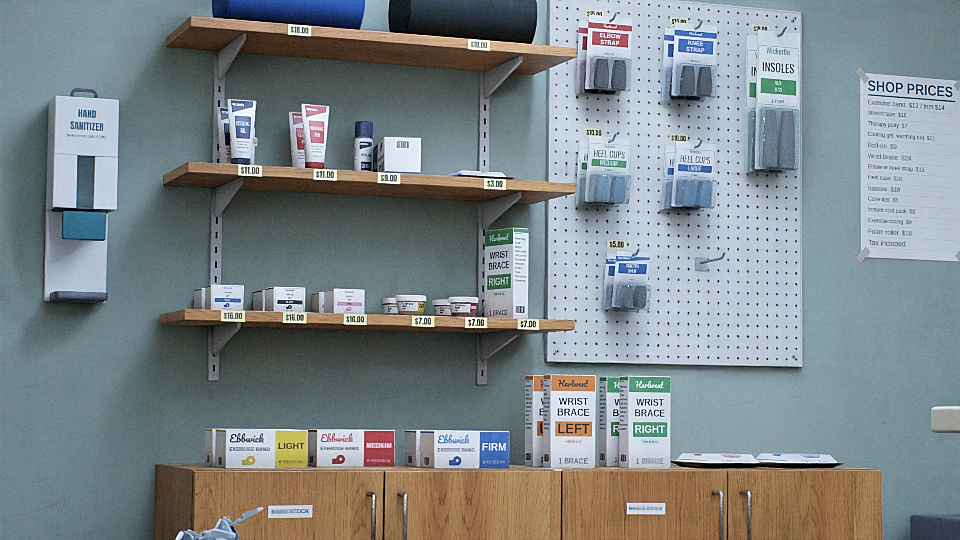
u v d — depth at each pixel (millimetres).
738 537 4227
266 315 4009
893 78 4888
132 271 4178
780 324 4708
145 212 4196
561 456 4179
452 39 4195
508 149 4507
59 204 4027
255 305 4215
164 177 4186
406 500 3923
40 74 4136
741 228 4687
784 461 4358
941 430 2790
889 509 4805
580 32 4533
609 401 4354
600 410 4382
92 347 4137
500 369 4464
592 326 4531
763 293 4697
